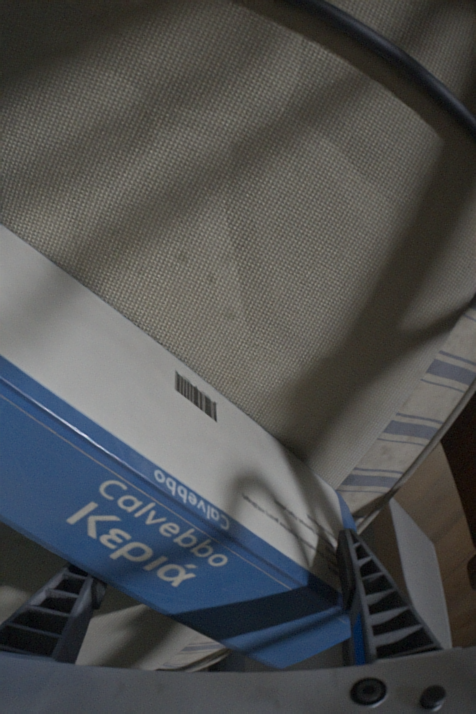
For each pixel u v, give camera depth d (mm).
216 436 178
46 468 150
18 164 172
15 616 158
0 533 263
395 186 148
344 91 137
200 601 170
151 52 145
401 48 124
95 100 156
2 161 172
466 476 319
